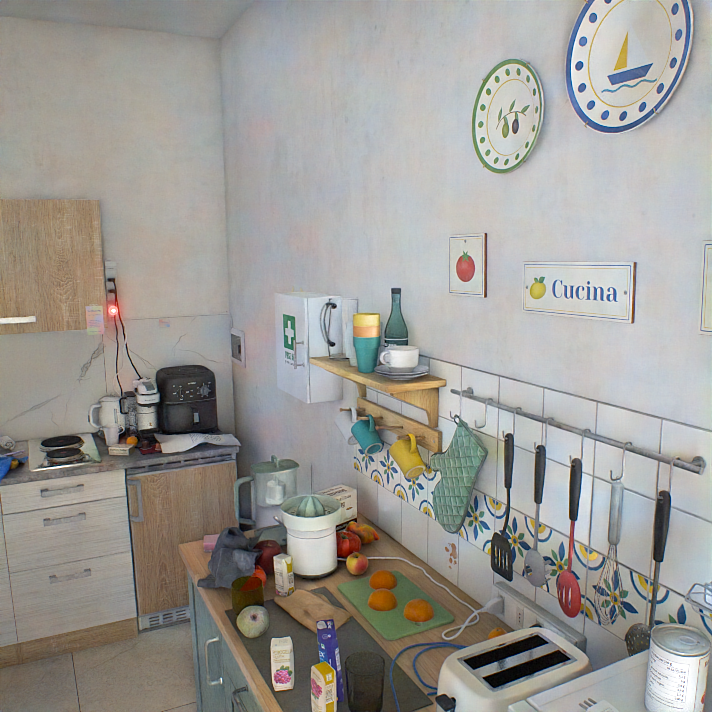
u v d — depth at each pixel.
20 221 2.800
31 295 2.861
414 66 1.777
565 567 1.402
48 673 2.777
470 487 1.592
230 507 3.142
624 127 1.154
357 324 1.830
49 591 2.830
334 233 2.317
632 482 1.225
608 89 1.197
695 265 1.081
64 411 3.279
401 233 1.914
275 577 1.754
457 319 1.702
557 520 1.415
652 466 1.181
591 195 1.268
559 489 1.402
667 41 1.077
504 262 1.517
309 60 2.383
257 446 3.337
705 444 1.081
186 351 3.503
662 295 1.144
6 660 2.808
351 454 2.346
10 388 3.156
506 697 1.058
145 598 3.023
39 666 2.824
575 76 1.249
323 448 2.570
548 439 1.421
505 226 1.503
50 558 2.813
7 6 2.803
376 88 1.970
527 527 1.504
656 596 1.119
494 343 1.575
